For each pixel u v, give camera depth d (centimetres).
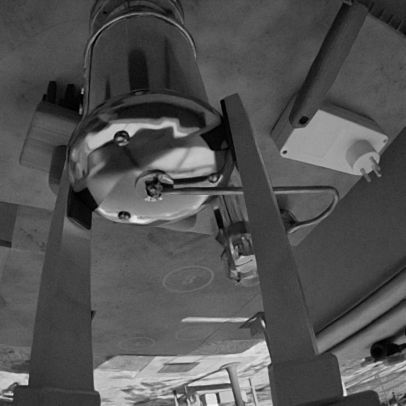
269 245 9.6
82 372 11.6
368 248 54.3
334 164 40.0
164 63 14.4
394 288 45.9
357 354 65.7
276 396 7.2
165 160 12.8
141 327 278.8
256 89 34.5
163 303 251.5
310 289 65.0
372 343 61.2
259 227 10.0
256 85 34.1
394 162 52.3
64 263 12.8
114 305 242.3
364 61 33.5
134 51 14.9
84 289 13.5
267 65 32.6
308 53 32.1
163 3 22.8
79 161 12.6
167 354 342.5
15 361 311.1
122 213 14.8
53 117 26.0
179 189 13.6
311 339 7.9
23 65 27.7
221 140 13.3
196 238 198.1
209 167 13.8
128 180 13.2
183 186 14.0
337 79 34.9
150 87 12.8
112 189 13.6
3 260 64.6
